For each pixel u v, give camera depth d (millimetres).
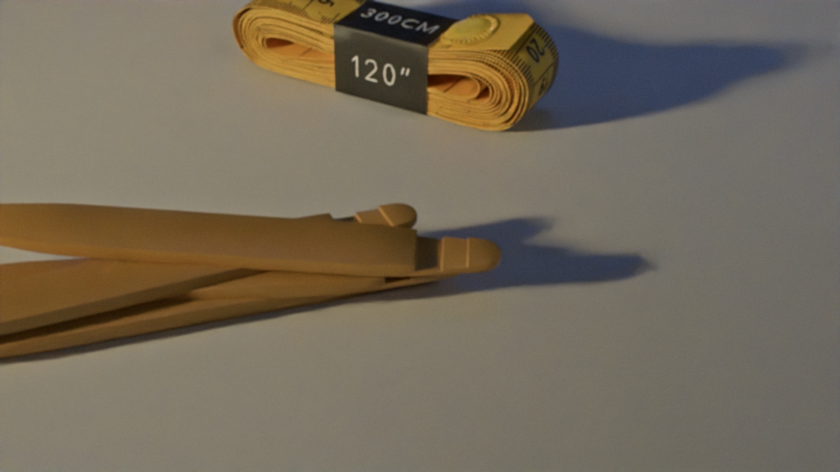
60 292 282
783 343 287
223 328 291
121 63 402
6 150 357
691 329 292
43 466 254
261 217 300
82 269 290
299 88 389
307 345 286
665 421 266
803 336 290
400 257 291
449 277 296
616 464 255
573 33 422
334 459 256
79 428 264
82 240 291
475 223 327
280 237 295
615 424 265
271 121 371
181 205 334
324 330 291
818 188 342
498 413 268
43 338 278
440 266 292
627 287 305
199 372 278
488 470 254
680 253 317
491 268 292
